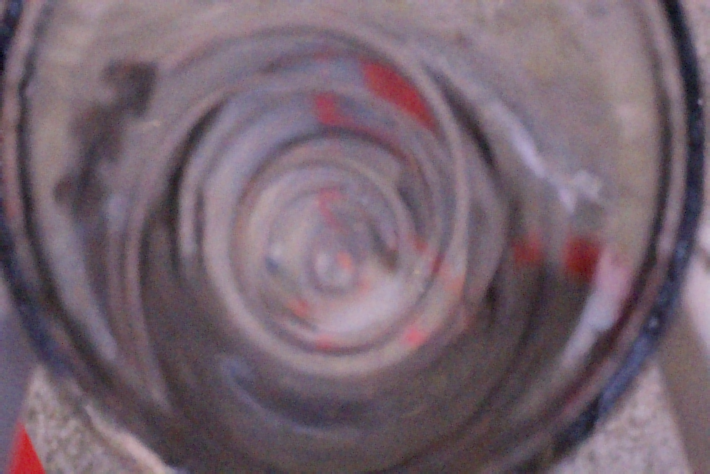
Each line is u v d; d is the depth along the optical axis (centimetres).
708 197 42.6
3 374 14.3
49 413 42.2
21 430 42.1
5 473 14.4
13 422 14.7
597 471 40.7
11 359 14.7
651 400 41.1
